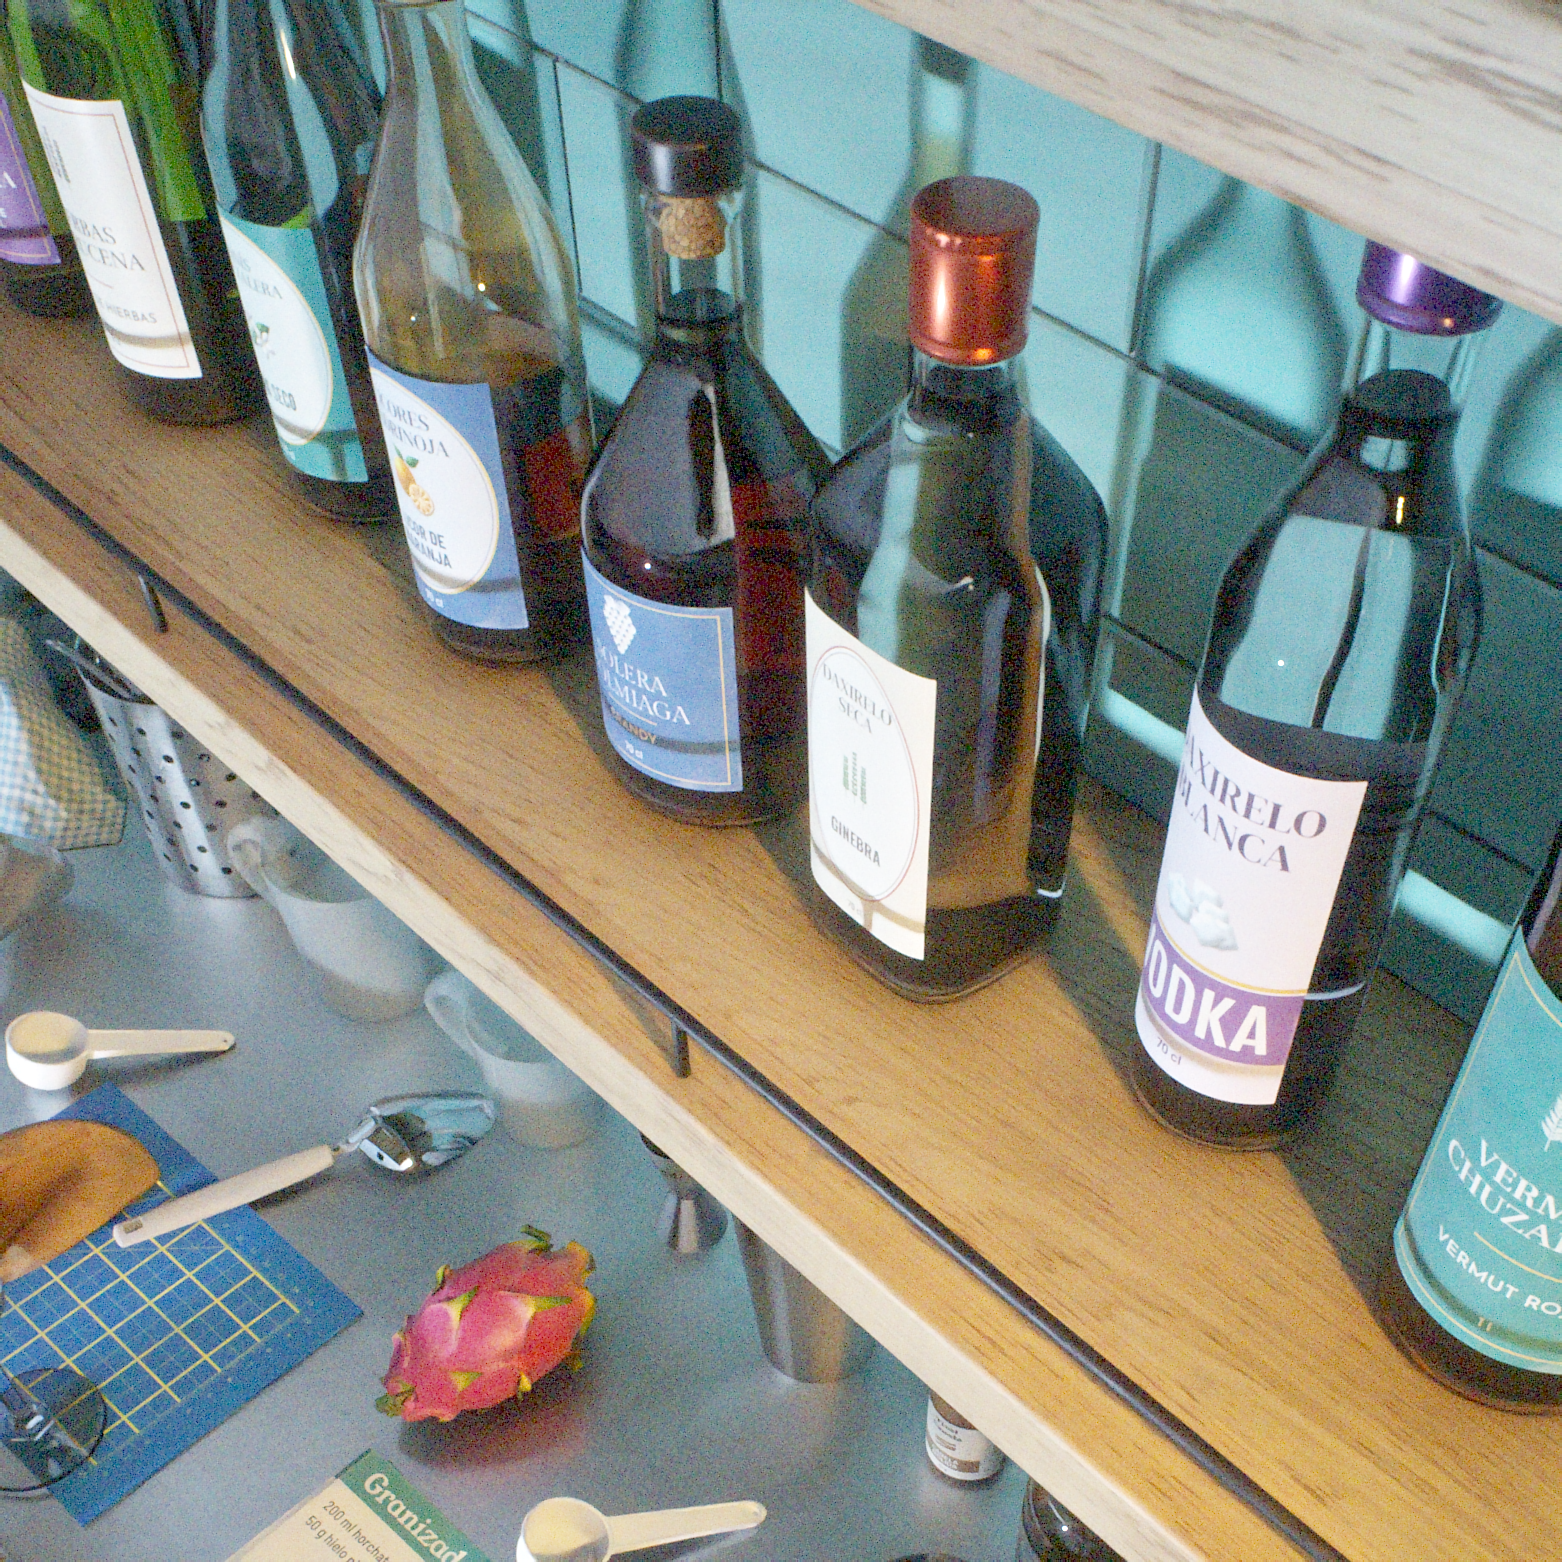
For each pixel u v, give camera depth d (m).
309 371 0.750
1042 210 0.585
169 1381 0.974
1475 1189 0.495
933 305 0.476
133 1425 0.958
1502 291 0.245
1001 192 0.473
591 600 0.646
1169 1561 0.538
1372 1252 0.590
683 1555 0.924
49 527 0.806
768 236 0.685
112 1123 1.076
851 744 0.577
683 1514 0.923
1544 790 0.571
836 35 0.607
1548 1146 0.463
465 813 0.703
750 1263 0.903
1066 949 0.667
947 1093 0.625
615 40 0.686
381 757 0.721
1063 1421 0.550
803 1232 0.599
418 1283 1.018
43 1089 1.094
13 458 0.780
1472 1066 0.485
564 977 0.653
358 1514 0.922
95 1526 0.927
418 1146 1.056
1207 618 0.633
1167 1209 0.598
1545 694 0.551
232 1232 1.032
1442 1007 0.656
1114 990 0.655
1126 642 0.669
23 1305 1.000
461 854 0.690
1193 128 0.265
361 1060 1.113
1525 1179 0.476
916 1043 0.638
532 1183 1.060
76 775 1.238
